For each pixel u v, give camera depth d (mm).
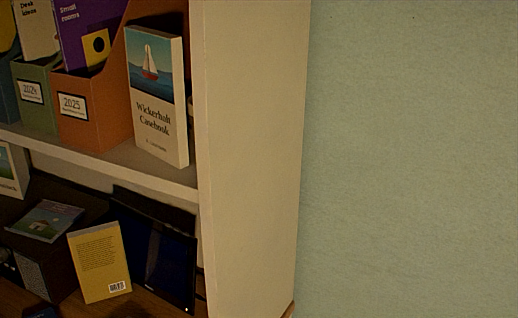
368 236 909
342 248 950
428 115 743
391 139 791
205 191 601
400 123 770
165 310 1004
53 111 708
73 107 655
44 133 735
